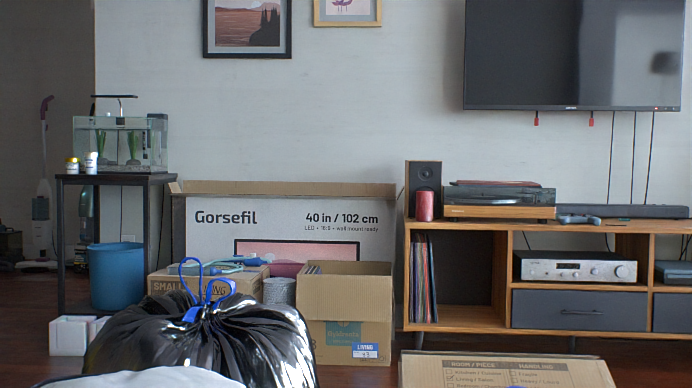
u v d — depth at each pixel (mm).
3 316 3253
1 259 4563
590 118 2952
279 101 3073
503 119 3012
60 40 4772
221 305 1458
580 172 3004
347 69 3044
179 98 3102
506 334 3038
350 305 2541
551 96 2849
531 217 2582
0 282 4082
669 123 2966
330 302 2546
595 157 2995
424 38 3013
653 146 2976
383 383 2373
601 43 2821
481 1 2841
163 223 3142
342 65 3044
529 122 3005
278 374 1296
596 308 2555
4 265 4436
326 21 3015
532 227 2547
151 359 1222
